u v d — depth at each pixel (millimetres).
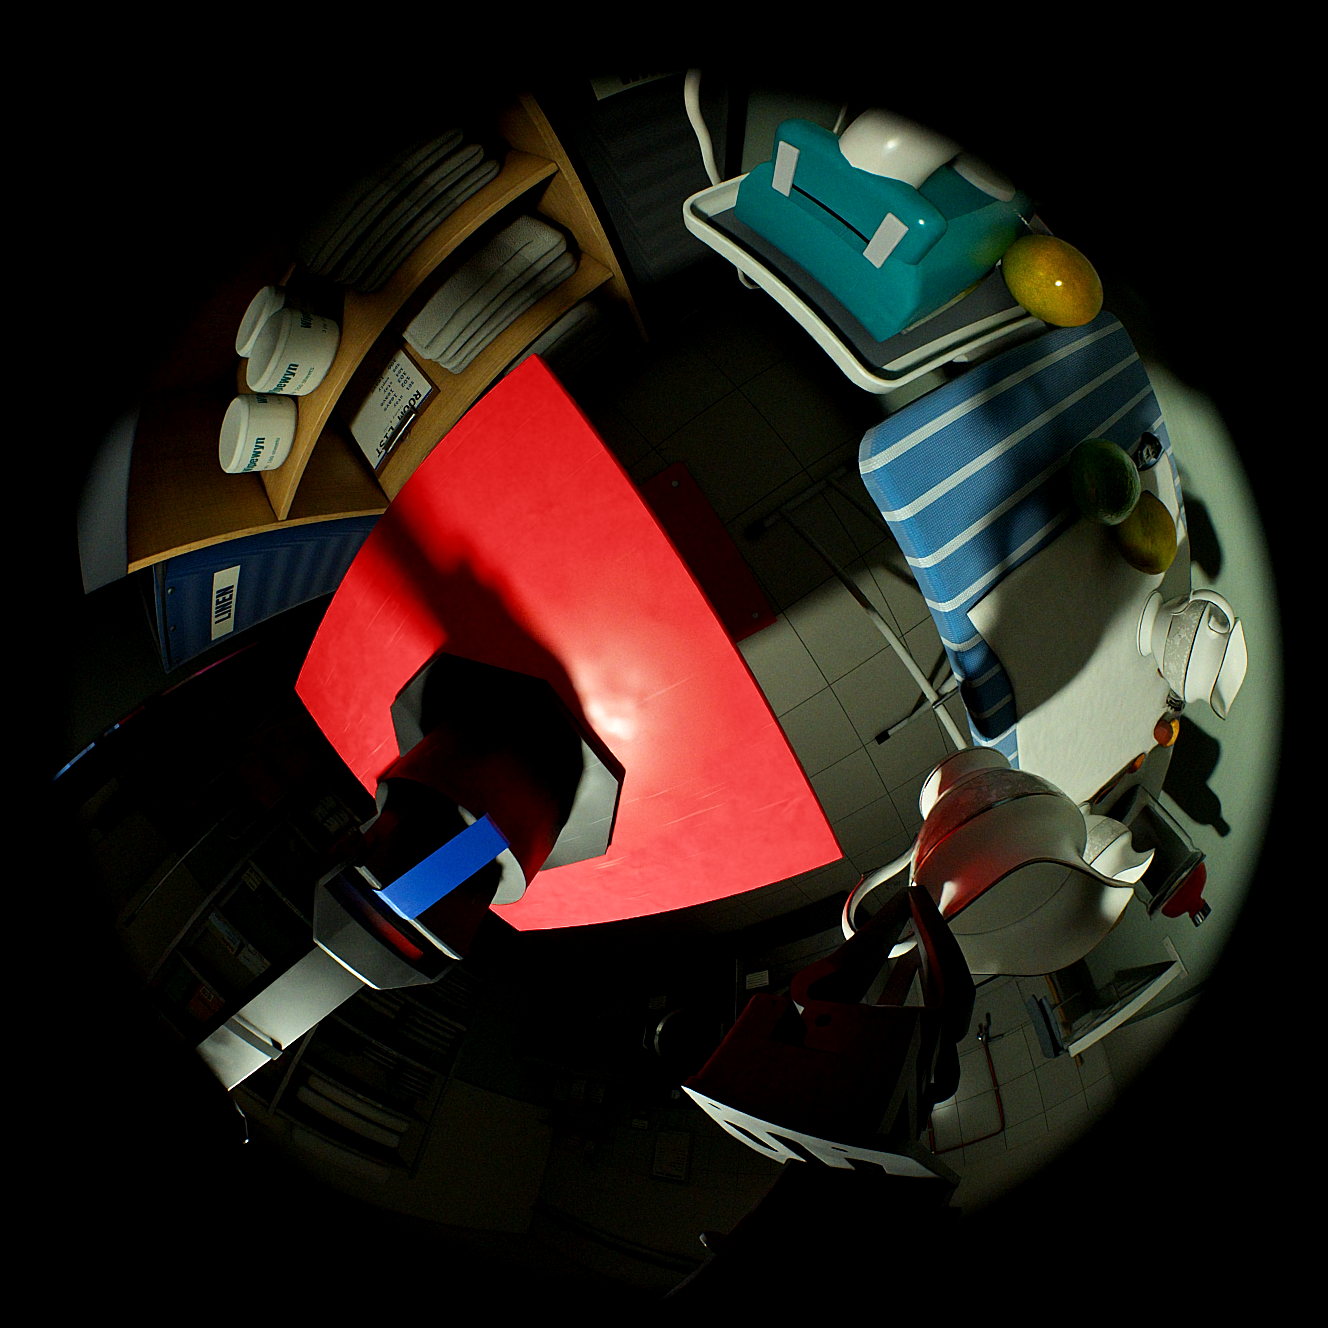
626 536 184
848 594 982
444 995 1487
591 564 193
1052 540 129
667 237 297
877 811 1316
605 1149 1106
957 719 1098
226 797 1124
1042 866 102
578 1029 2166
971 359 108
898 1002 90
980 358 105
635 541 185
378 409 442
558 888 334
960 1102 517
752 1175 683
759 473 872
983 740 198
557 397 152
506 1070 1563
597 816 263
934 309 85
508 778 209
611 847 290
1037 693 170
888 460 137
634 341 608
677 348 730
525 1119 1296
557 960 2357
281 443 223
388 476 510
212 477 182
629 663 216
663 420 835
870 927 94
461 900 180
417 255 141
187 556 168
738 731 227
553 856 294
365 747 289
